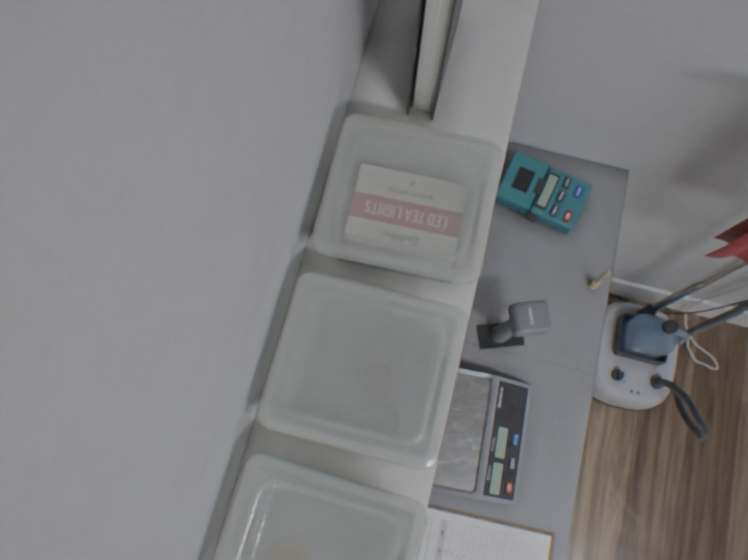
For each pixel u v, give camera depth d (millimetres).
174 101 395
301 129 752
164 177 408
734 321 2415
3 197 260
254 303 734
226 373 686
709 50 1164
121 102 333
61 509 380
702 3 1068
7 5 236
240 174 563
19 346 297
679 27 1130
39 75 263
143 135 366
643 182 1657
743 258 1408
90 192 325
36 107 267
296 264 932
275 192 703
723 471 2298
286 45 606
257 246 684
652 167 1579
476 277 960
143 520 534
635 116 1403
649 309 2136
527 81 1382
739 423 2343
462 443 1344
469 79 1050
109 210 349
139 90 349
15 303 285
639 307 2231
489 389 1374
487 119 1031
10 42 242
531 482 1409
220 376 665
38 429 332
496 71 1054
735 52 1152
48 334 319
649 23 1139
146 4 334
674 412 2351
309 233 975
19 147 262
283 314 928
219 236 548
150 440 503
